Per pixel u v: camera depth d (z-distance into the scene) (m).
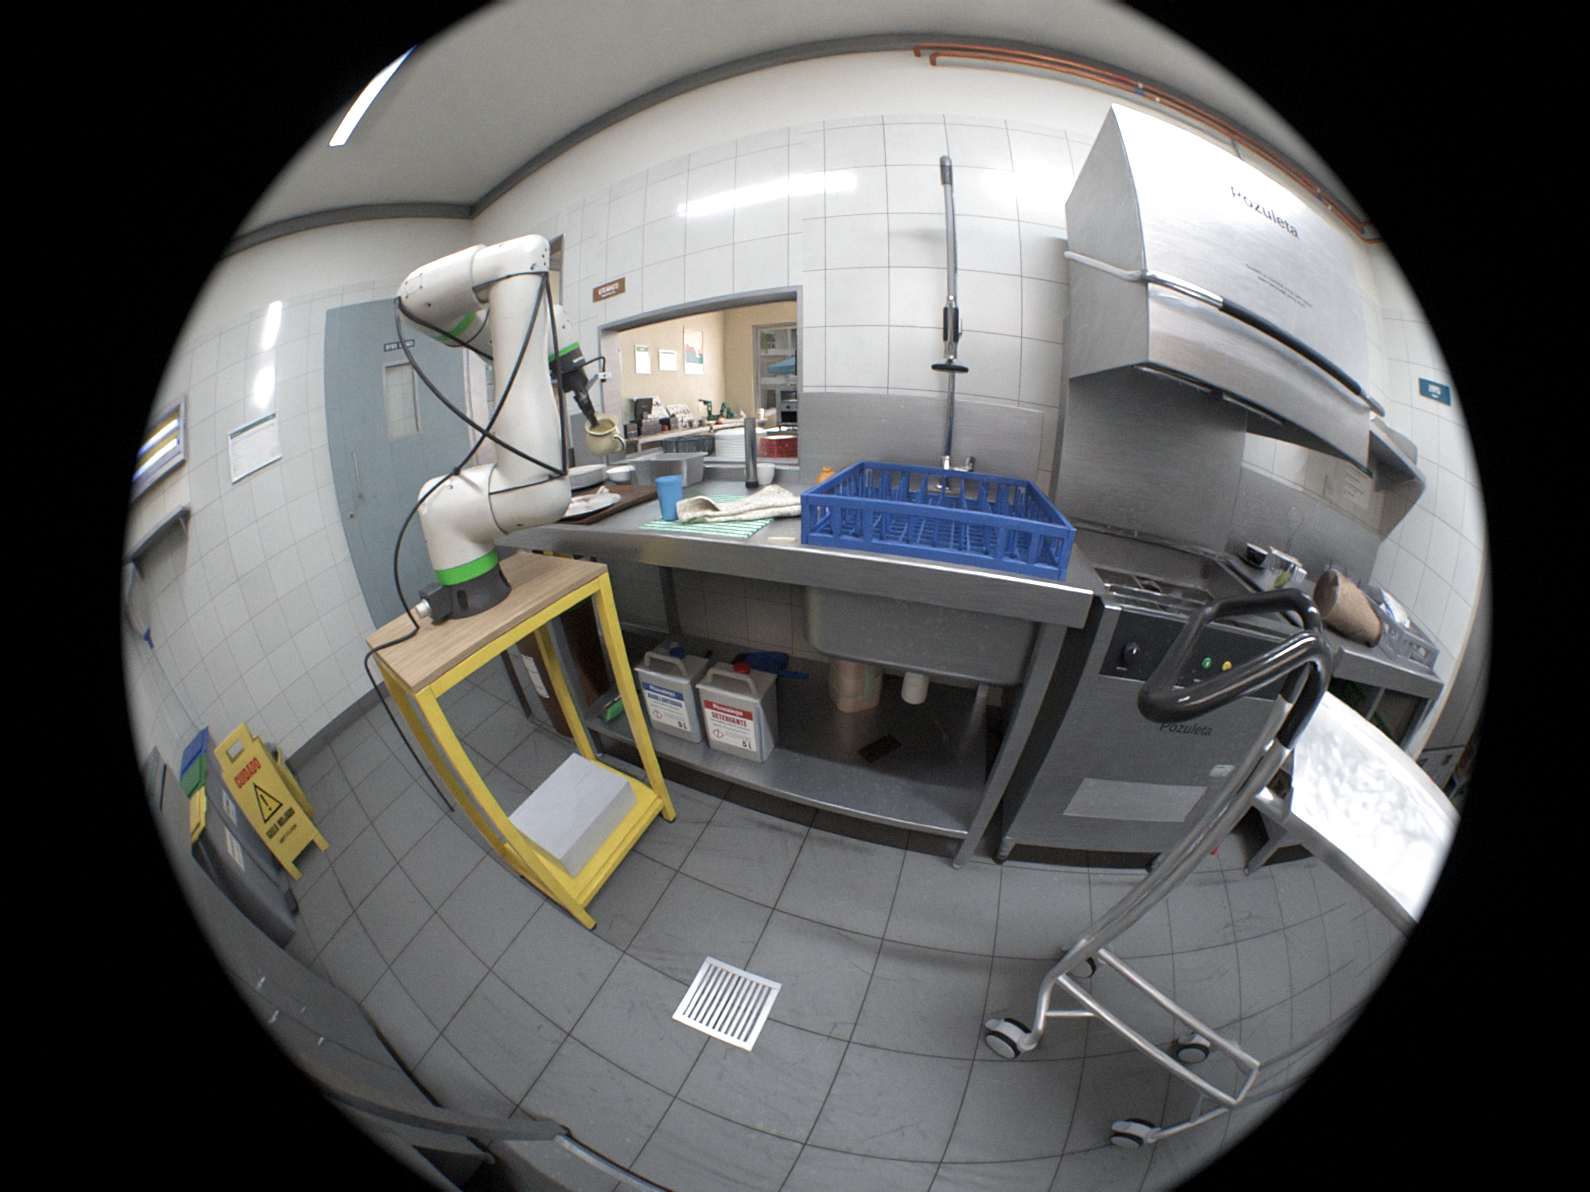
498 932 0.746
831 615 0.859
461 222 1.131
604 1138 0.301
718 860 1.090
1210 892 0.721
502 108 0.439
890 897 0.981
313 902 0.466
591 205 1.083
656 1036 0.599
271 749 0.708
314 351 0.708
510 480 0.562
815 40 0.475
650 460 1.322
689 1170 0.269
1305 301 0.195
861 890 1.007
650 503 1.170
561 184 1.038
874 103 0.664
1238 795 0.271
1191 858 0.316
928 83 0.556
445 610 0.585
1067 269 0.808
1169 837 0.778
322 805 0.842
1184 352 0.396
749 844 1.146
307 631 1.045
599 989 0.684
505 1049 0.437
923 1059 0.557
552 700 1.394
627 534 0.842
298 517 0.921
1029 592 0.621
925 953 0.820
